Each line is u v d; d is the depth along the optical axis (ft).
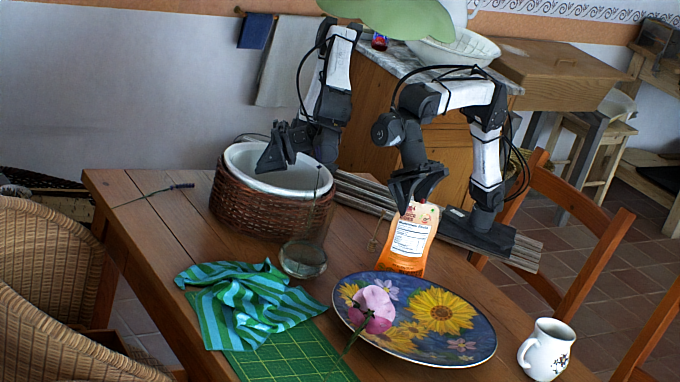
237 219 8.098
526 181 10.026
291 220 8.079
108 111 12.907
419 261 8.104
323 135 7.965
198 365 7.054
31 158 12.609
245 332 6.809
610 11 17.514
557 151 18.538
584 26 17.311
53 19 11.914
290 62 13.845
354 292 7.543
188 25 12.970
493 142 8.572
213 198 8.327
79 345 6.399
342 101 8.079
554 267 15.476
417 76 13.286
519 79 14.867
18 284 7.908
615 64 18.288
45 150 12.666
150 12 12.580
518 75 14.867
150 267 7.324
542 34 16.810
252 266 7.661
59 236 8.007
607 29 17.692
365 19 5.899
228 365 6.512
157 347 10.957
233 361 6.552
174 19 12.815
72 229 8.019
